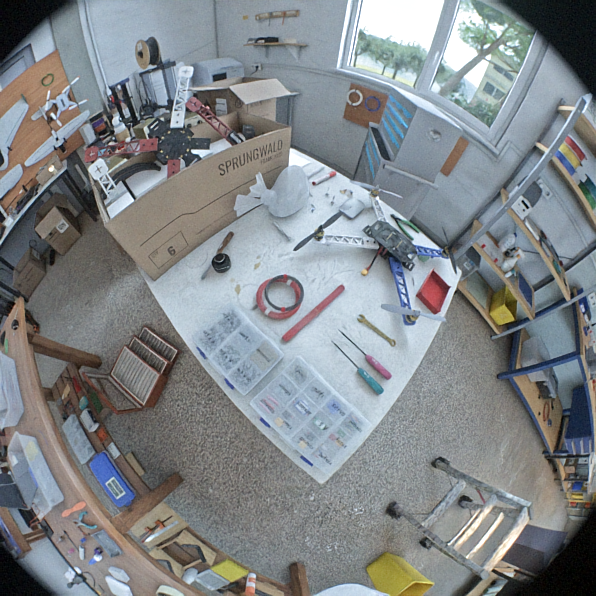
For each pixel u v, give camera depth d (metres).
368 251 0.573
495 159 0.704
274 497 0.855
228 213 0.543
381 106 1.042
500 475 0.757
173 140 0.368
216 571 0.434
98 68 0.532
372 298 0.514
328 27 0.631
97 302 1.233
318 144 1.784
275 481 0.898
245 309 0.486
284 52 1.023
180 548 0.494
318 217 0.612
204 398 1.063
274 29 0.800
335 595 0.128
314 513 0.813
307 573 0.583
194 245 0.533
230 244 0.556
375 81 0.875
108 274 1.331
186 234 0.482
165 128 0.343
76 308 1.198
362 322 0.487
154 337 1.161
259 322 0.476
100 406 0.940
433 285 0.541
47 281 1.271
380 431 1.024
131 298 1.265
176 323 0.463
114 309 1.224
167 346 1.143
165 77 0.543
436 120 0.530
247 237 0.568
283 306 0.494
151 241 0.409
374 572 0.494
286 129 0.436
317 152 1.876
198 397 1.062
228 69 1.224
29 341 0.485
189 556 0.475
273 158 0.496
